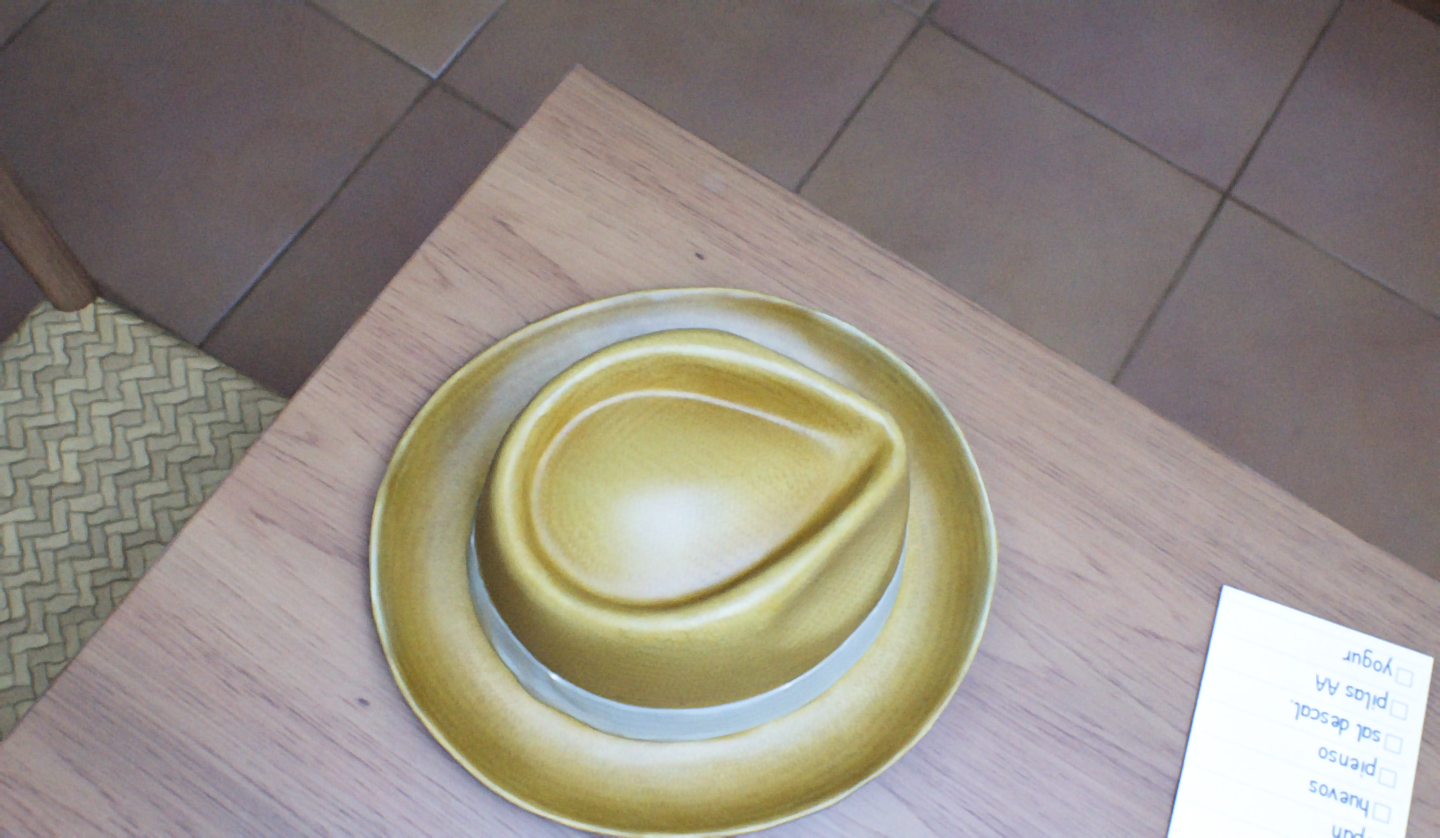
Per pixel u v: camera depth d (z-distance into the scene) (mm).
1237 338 1659
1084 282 1667
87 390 1051
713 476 622
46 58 1657
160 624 688
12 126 1624
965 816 688
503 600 637
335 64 1686
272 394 1065
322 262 1597
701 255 780
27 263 1012
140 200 1605
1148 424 767
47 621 992
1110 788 699
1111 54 1781
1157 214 1707
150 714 674
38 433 1037
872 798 688
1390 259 1712
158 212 1602
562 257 773
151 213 1601
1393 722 719
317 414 731
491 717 681
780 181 1680
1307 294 1686
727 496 621
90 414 1045
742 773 683
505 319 758
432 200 1635
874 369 752
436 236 771
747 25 1752
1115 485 754
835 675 694
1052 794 695
